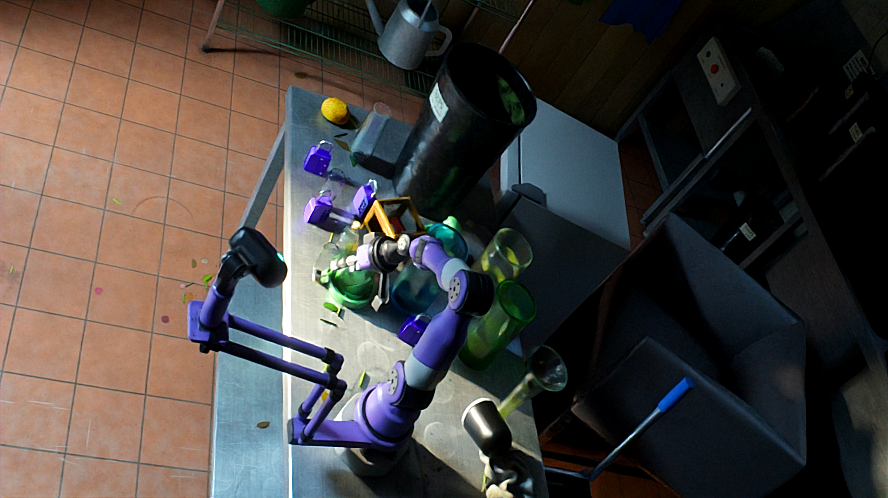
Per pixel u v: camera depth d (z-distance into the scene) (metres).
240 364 2.271
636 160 4.512
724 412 2.477
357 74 3.632
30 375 2.133
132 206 2.614
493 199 2.196
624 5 3.814
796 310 3.204
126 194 2.627
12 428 2.031
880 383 2.756
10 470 1.971
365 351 1.682
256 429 2.184
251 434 2.168
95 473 2.083
